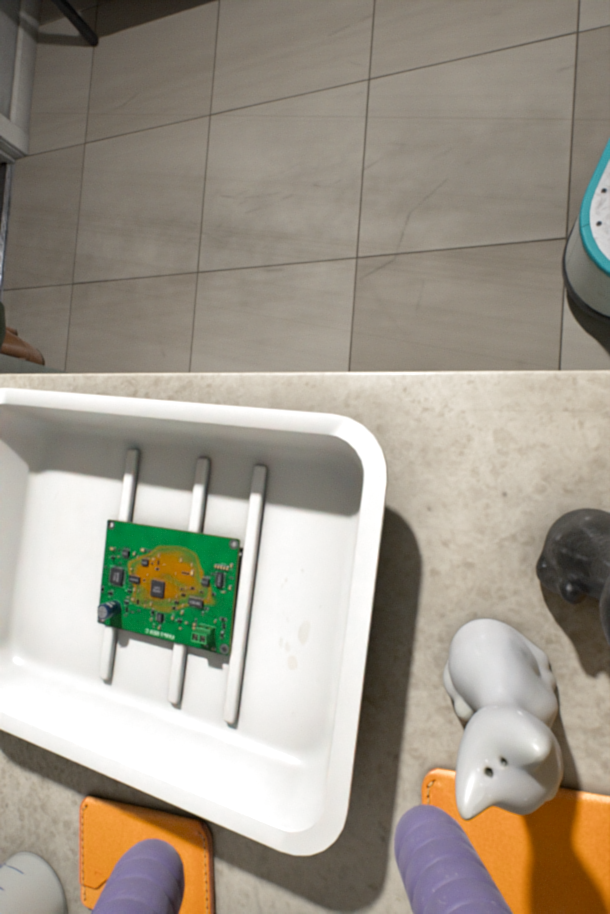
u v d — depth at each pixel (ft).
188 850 1.010
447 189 3.817
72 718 1.032
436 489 0.892
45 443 1.223
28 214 5.452
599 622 0.790
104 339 4.960
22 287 5.420
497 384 0.866
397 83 4.013
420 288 3.846
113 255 4.980
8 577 1.201
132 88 5.021
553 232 3.528
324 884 0.923
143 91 4.967
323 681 0.937
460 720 0.855
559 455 0.824
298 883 0.941
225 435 0.970
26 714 1.038
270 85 4.440
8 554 1.196
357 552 0.789
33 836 1.179
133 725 1.020
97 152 5.140
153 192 4.844
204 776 0.902
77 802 1.138
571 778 0.791
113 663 1.113
